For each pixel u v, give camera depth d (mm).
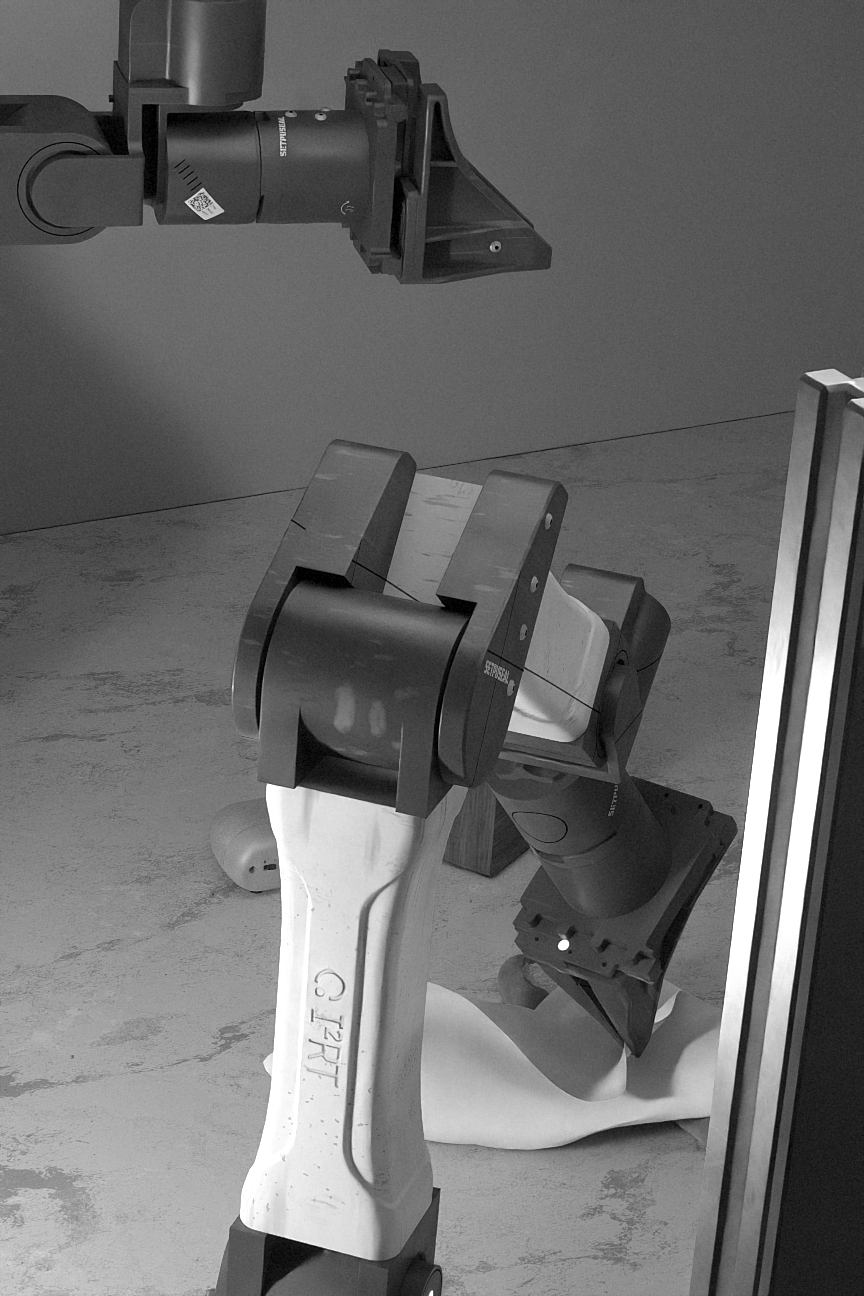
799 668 812
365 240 1680
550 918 1569
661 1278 1522
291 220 1676
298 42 2195
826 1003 830
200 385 2266
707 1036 1636
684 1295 1511
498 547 1201
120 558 2214
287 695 1185
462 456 2403
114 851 1851
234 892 1818
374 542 1226
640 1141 1623
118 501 2271
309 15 2191
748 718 2056
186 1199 1554
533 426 2424
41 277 2170
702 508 2358
